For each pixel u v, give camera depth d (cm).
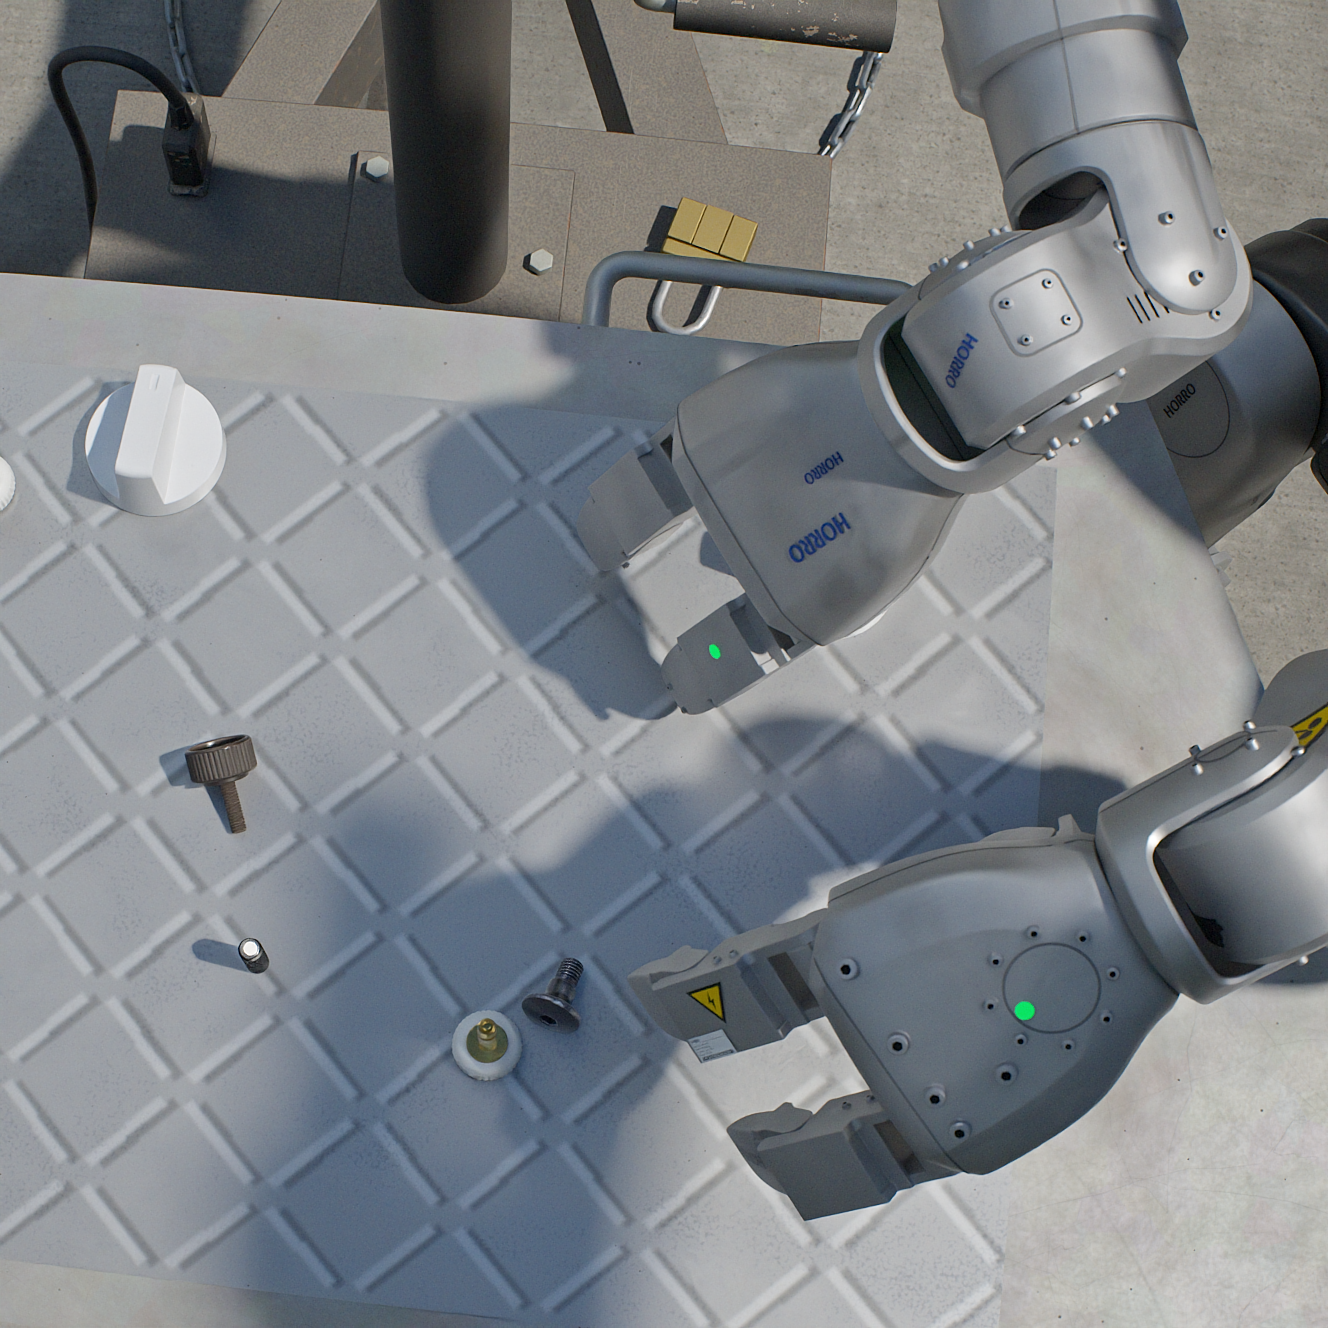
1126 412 86.9
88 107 179.5
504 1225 81.6
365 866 84.1
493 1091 82.5
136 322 88.1
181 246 132.0
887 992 64.2
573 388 87.4
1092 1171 81.7
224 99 133.8
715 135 133.6
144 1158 82.2
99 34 180.8
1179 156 65.5
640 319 130.8
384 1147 82.2
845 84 179.1
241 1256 81.6
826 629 73.2
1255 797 60.0
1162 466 86.5
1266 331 99.6
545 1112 82.3
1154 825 61.6
